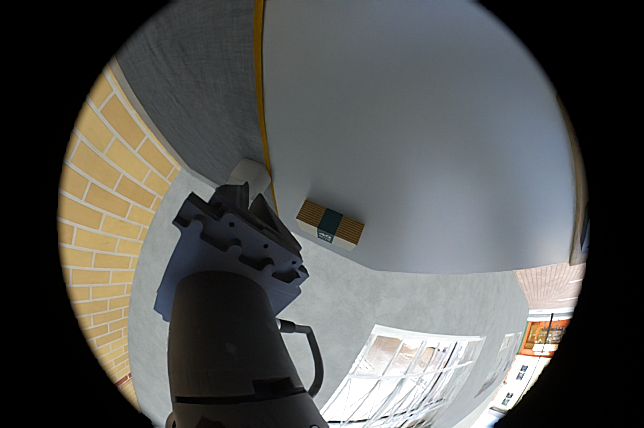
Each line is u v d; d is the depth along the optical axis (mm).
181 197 498
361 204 168
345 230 206
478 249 125
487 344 748
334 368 487
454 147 62
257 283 75
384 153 94
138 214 344
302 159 139
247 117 108
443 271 239
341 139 99
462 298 729
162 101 102
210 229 58
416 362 648
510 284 1061
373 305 590
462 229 115
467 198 84
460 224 112
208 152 207
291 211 305
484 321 771
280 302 89
